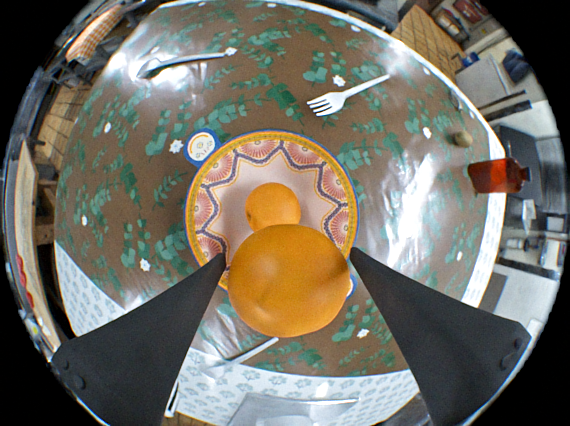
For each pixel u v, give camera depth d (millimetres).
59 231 244
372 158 299
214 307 288
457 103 314
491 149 334
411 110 303
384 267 71
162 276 280
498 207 342
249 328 293
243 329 293
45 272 386
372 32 294
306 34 283
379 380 324
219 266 91
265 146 238
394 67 297
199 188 223
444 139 311
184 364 287
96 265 266
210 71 274
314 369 305
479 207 328
